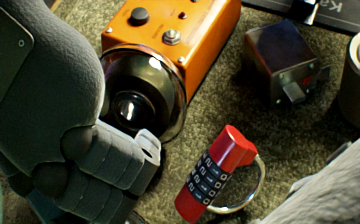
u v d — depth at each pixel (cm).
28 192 35.4
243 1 66.6
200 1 59.6
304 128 56.7
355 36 56.7
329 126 56.9
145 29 57.2
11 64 32.1
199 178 47.9
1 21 32.1
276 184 53.0
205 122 57.0
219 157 47.2
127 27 57.3
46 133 32.3
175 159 54.5
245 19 65.4
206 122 57.0
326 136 56.2
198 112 57.7
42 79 32.1
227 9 60.2
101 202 34.6
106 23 64.8
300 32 64.3
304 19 51.1
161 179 53.2
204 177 47.6
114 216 35.7
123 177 34.6
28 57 32.1
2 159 34.6
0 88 32.3
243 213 51.3
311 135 56.2
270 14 65.9
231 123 57.0
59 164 33.0
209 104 58.3
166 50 55.6
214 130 56.5
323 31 64.4
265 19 65.4
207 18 58.1
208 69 59.8
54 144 32.5
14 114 32.5
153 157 36.1
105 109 52.6
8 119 32.6
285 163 54.4
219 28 59.6
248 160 48.5
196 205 48.3
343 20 64.9
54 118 32.2
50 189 33.0
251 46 58.7
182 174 53.6
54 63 32.0
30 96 32.2
